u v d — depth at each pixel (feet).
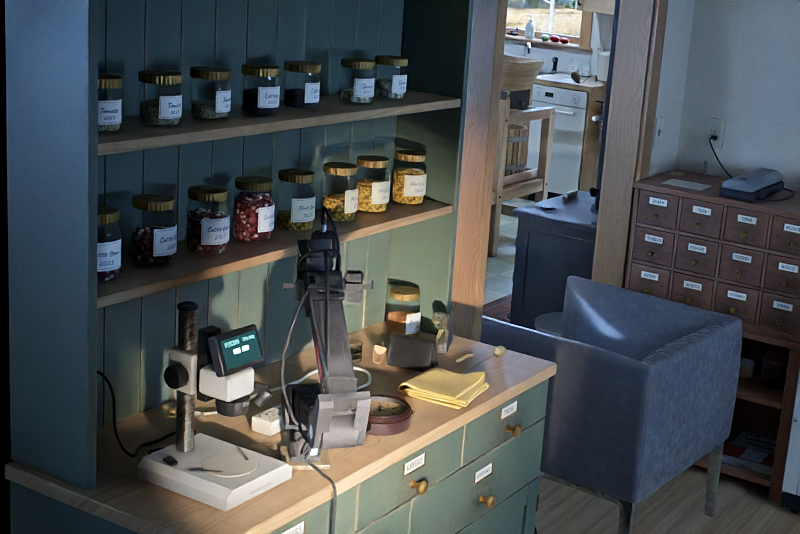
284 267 9.070
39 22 6.488
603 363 11.907
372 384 8.949
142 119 7.158
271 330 9.077
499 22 11.285
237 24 8.145
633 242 14.948
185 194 8.022
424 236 10.049
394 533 8.132
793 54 15.035
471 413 8.675
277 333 9.146
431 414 8.506
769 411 15.863
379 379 9.060
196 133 7.169
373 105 8.852
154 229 7.292
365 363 9.359
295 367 9.135
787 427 14.398
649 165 15.092
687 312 13.690
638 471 11.889
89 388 6.799
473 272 11.818
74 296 6.716
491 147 11.595
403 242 10.160
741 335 13.537
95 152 6.517
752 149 15.485
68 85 6.465
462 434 8.700
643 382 11.709
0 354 7.145
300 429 7.235
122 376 7.838
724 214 14.329
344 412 6.711
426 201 9.890
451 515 8.787
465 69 9.610
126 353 7.830
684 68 15.641
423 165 9.937
